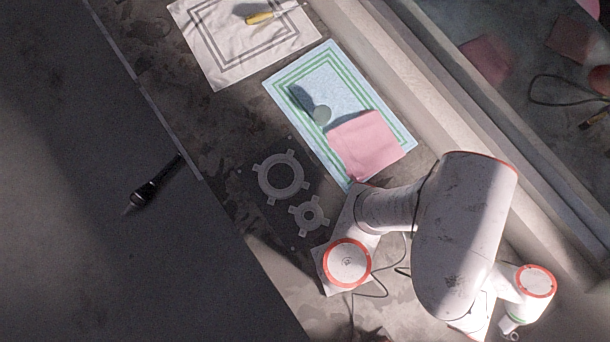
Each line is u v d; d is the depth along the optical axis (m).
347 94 1.269
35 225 2.064
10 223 2.068
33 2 2.437
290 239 1.139
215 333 1.919
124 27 1.346
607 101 1.081
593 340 1.063
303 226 1.129
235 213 1.172
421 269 0.544
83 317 1.941
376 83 1.288
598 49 1.313
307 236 1.141
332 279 0.899
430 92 1.110
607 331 0.976
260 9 1.360
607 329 0.971
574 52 1.300
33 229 2.059
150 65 1.306
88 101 2.254
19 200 2.101
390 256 1.136
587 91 1.206
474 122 1.045
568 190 0.987
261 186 1.159
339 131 1.220
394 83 1.176
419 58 1.090
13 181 2.129
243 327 1.925
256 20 1.314
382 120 1.230
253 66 1.301
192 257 2.016
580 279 0.972
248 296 1.964
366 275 0.901
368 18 1.176
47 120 2.224
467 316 0.613
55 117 2.228
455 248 0.520
